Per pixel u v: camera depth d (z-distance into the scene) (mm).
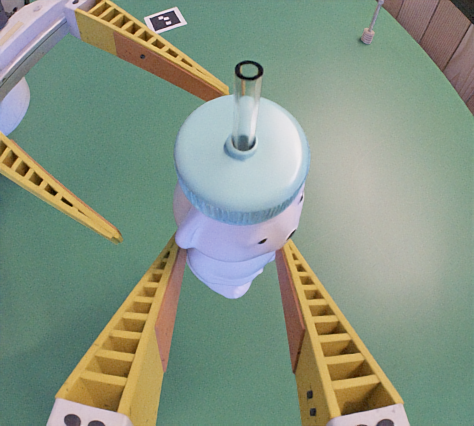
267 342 360
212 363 352
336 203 415
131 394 66
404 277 381
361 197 417
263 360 353
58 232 403
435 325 357
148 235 403
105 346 84
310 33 519
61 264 389
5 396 316
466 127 460
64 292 377
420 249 392
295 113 459
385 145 443
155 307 101
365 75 487
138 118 459
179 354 355
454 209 410
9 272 383
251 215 97
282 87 475
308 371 85
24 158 125
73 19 157
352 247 396
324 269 387
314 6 549
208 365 351
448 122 461
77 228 405
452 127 458
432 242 395
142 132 451
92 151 443
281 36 514
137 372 73
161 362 100
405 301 370
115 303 374
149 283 115
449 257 387
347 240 399
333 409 62
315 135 447
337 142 444
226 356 355
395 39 525
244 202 93
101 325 365
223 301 376
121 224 407
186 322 368
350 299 374
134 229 405
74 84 488
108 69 495
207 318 370
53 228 405
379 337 357
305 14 539
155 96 472
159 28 526
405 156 438
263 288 381
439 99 478
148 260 392
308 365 86
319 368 76
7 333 352
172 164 434
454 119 464
